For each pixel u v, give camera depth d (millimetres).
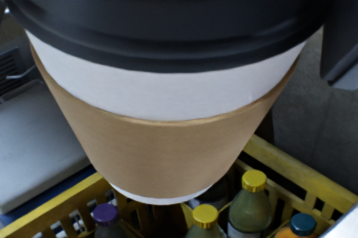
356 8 75
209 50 70
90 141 113
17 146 855
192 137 97
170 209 825
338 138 772
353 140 747
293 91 795
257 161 1005
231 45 71
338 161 803
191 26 67
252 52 73
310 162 866
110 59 72
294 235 628
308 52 717
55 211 618
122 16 67
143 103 85
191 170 119
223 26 68
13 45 1288
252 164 1027
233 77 79
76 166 832
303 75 755
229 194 850
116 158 114
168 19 66
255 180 644
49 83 97
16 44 1293
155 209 812
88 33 70
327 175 848
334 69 85
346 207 606
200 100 84
